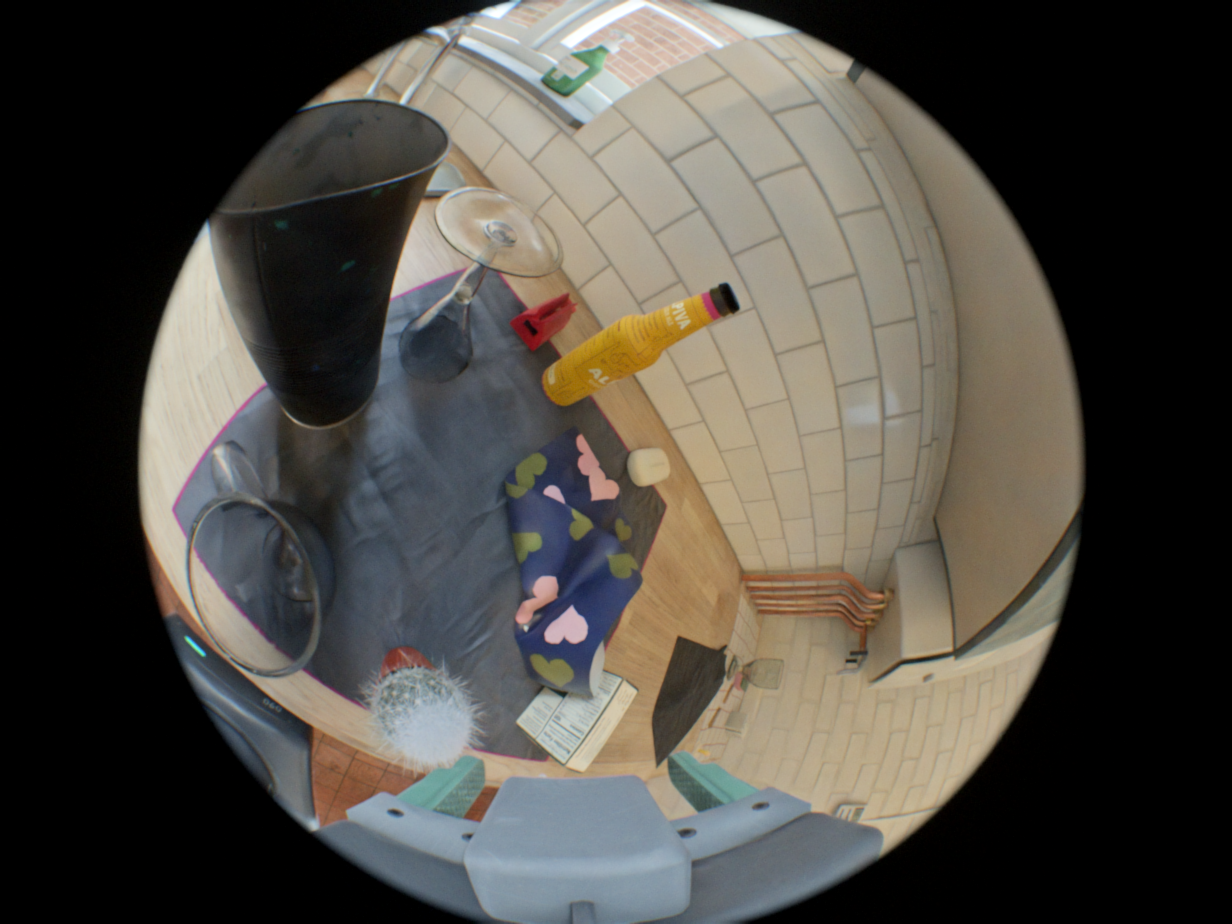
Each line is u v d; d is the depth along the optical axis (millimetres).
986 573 108
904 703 309
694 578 513
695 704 462
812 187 147
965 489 189
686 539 508
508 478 253
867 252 166
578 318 379
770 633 870
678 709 412
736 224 228
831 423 347
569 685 197
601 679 222
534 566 232
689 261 289
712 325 343
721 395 413
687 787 63
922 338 184
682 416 477
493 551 237
